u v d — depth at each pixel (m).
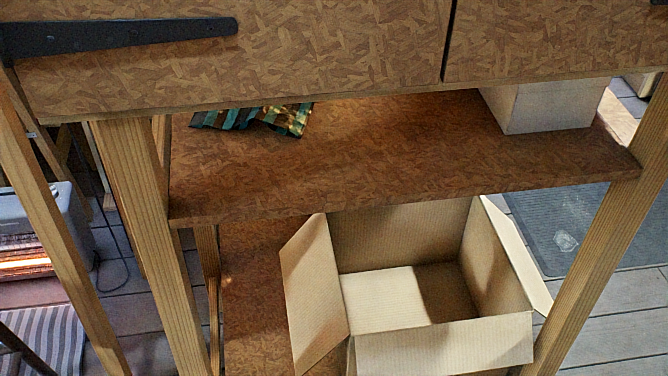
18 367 1.298
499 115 0.854
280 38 0.528
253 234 1.606
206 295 1.677
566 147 0.825
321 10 0.516
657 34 0.594
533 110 0.819
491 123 0.862
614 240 0.902
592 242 0.939
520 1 0.542
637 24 0.581
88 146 1.964
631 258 1.785
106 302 1.655
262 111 0.838
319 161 0.797
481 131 0.848
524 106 0.811
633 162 0.805
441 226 1.440
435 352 1.112
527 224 1.878
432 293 1.471
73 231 1.592
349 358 1.141
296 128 0.835
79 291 1.043
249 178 0.771
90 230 1.733
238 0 0.497
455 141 0.831
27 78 0.515
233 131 0.840
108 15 0.488
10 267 1.643
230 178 0.771
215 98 0.561
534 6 0.548
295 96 0.575
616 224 0.874
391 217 1.387
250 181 0.767
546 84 0.787
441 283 1.493
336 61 0.554
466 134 0.843
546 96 0.805
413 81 0.585
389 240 1.445
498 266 1.273
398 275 1.509
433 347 1.111
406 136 0.838
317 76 0.563
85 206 1.837
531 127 0.840
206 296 1.674
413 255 1.501
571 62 0.601
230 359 1.338
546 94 0.802
